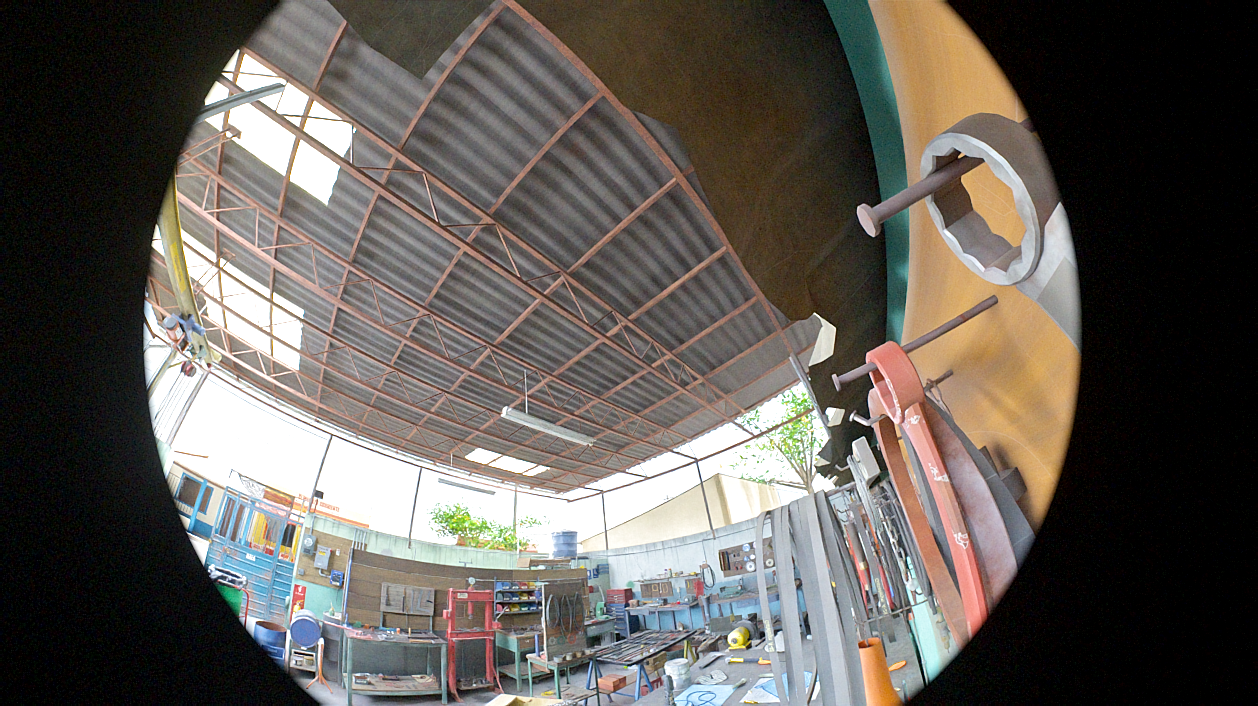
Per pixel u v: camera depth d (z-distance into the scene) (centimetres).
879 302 22.3
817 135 11.9
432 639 227.4
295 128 115.4
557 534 709.6
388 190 171.3
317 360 293.0
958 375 11.0
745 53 9.3
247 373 355.4
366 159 201.1
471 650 277.2
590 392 503.8
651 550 613.9
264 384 382.8
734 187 10.4
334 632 175.4
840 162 13.3
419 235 268.5
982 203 5.1
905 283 16.4
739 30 8.5
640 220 295.0
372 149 194.9
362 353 353.8
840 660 18.6
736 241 11.1
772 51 9.1
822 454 47.1
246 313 270.5
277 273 246.1
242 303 254.8
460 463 685.8
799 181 13.9
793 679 23.0
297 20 89.8
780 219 14.7
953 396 12.3
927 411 8.2
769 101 10.0
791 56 9.1
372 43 5.1
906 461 29.3
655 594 545.8
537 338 399.7
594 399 524.3
